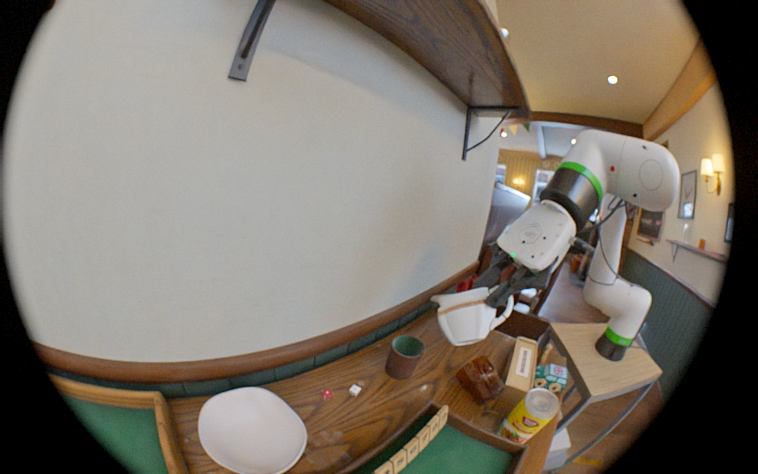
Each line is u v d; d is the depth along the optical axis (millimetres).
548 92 1945
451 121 545
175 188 184
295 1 224
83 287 84
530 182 5229
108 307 110
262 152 252
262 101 238
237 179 236
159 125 159
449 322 268
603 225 421
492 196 927
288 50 242
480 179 766
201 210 210
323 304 358
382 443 163
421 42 333
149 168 158
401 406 265
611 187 191
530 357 313
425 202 516
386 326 515
